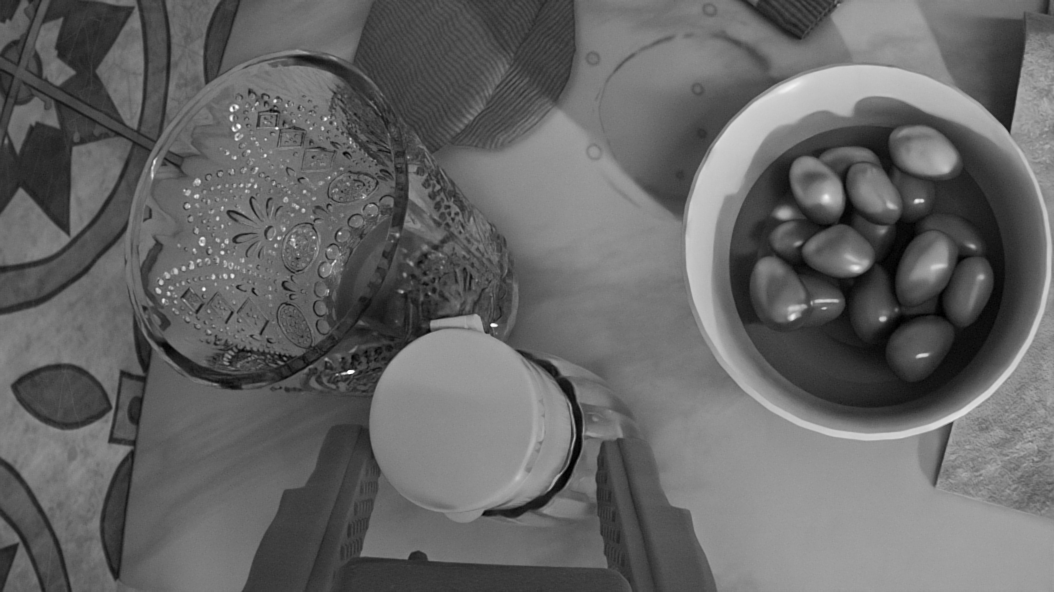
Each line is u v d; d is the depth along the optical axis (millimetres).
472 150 315
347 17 347
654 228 289
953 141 238
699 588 150
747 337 250
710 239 250
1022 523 233
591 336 288
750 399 268
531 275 299
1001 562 233
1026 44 240
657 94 298
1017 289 222
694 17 300
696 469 269
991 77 263
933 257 224
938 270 224
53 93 281
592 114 304
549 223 300
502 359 189
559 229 299
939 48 271
